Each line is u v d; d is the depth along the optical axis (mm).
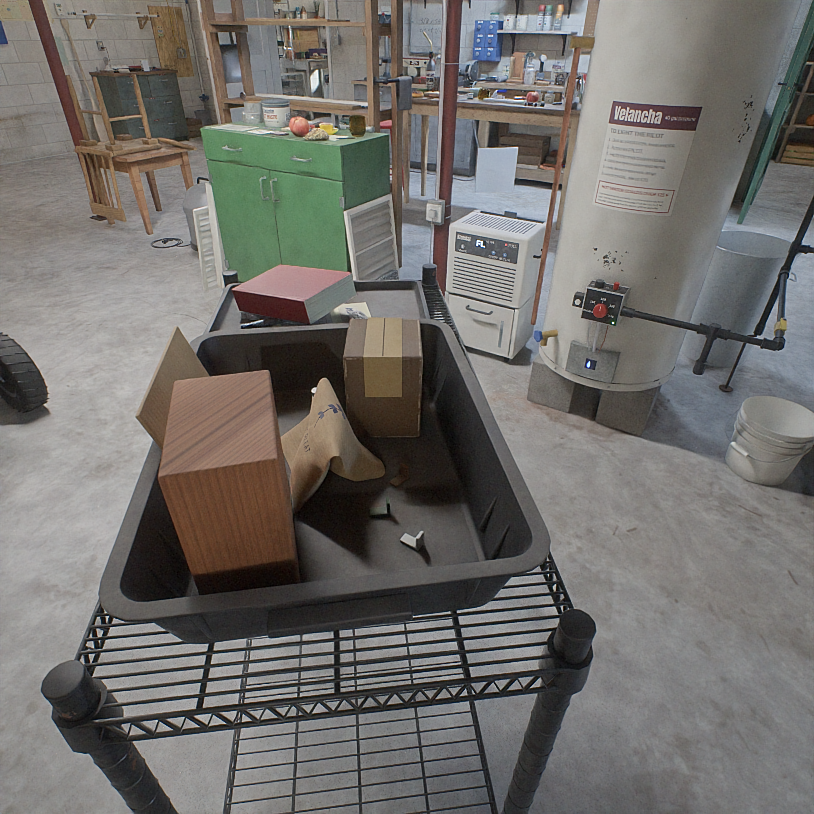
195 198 3509
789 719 1273
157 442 559
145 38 6994
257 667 1360
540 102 4237
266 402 478
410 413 717
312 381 834
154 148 4009
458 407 703
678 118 1524
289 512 504
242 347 797
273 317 1000
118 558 455
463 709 1282
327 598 429
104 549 1658
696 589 1566
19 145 6172
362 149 2506
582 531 1742
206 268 3189
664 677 1352
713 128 1531
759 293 2357
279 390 829
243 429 446
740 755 1208
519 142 5498
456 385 720
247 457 417
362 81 5910
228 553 460
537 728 572
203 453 420
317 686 1323
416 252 3884
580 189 1808
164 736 465
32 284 3324
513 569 450
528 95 4093
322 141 2452
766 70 1488
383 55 6252
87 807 1113
